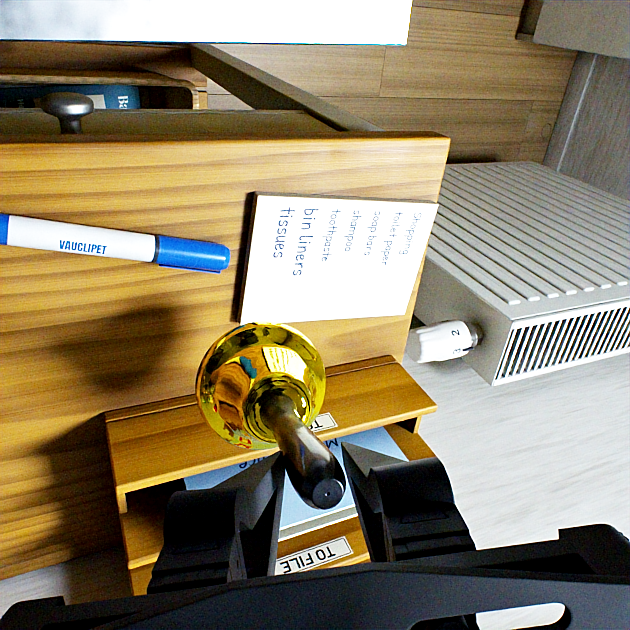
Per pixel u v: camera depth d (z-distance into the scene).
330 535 0.422
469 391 0.719
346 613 0.103
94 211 0.316
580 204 1.051
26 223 0.292
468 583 0.102
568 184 1.155
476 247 0.810
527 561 0.118
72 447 0.398
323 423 0.402
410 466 0.148
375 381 0.452
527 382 0.748
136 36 0.342
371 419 0.411
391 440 0.420
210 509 0.144
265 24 0.369
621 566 0.112
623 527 0.549
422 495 0.142
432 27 1.206
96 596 0.440
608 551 0.117
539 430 0.665
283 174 0.353
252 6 0.360
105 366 0.373
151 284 0.355
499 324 0.653
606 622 0.104
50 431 0.383
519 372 0.694
